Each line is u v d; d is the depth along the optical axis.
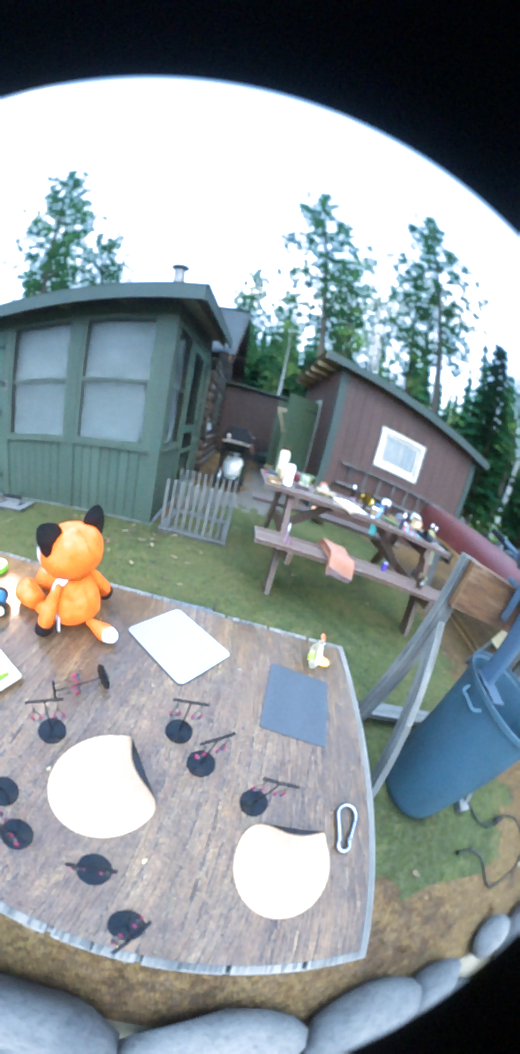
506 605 0.559
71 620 0.731
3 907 0.220
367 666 1.512
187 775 0.480
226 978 0.275
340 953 0.129
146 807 0.416
